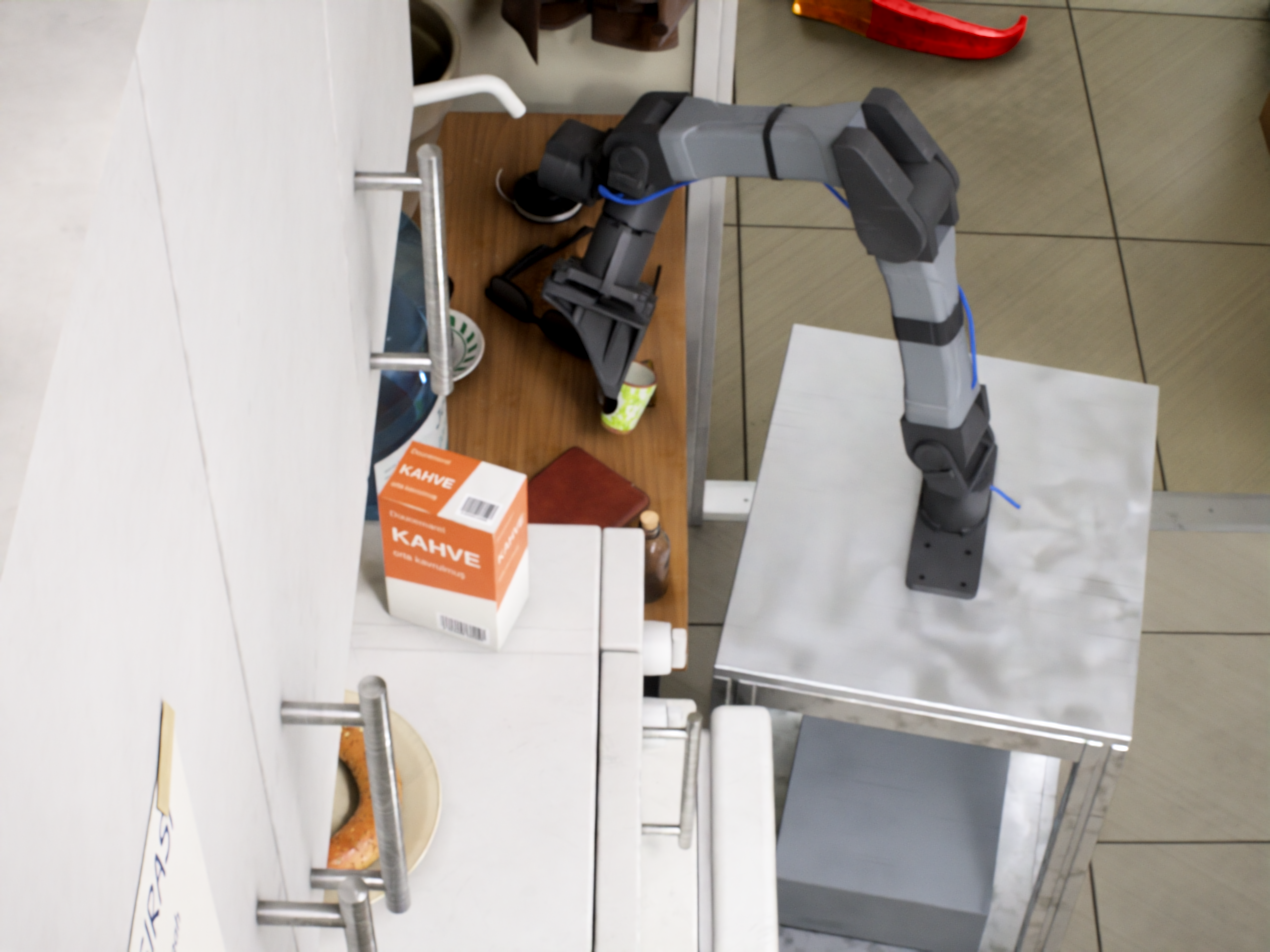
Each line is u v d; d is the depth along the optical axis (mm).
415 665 1586
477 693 1572
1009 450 2273
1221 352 3377
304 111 928
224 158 741
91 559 563
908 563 2162
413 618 1605
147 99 614
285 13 863
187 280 684
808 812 2532
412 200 2380
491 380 2276
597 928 1456
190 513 699
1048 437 2286
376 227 1225
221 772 764
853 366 2343
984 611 2139
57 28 481
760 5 3898
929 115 3717
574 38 2502
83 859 557
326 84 995
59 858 531
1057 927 2309
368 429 1213
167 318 654
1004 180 3617
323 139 991
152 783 645
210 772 742
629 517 2150
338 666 1099
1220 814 2837
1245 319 3426
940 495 2155
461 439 2223
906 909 2474
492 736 1549
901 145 1942
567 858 1487
